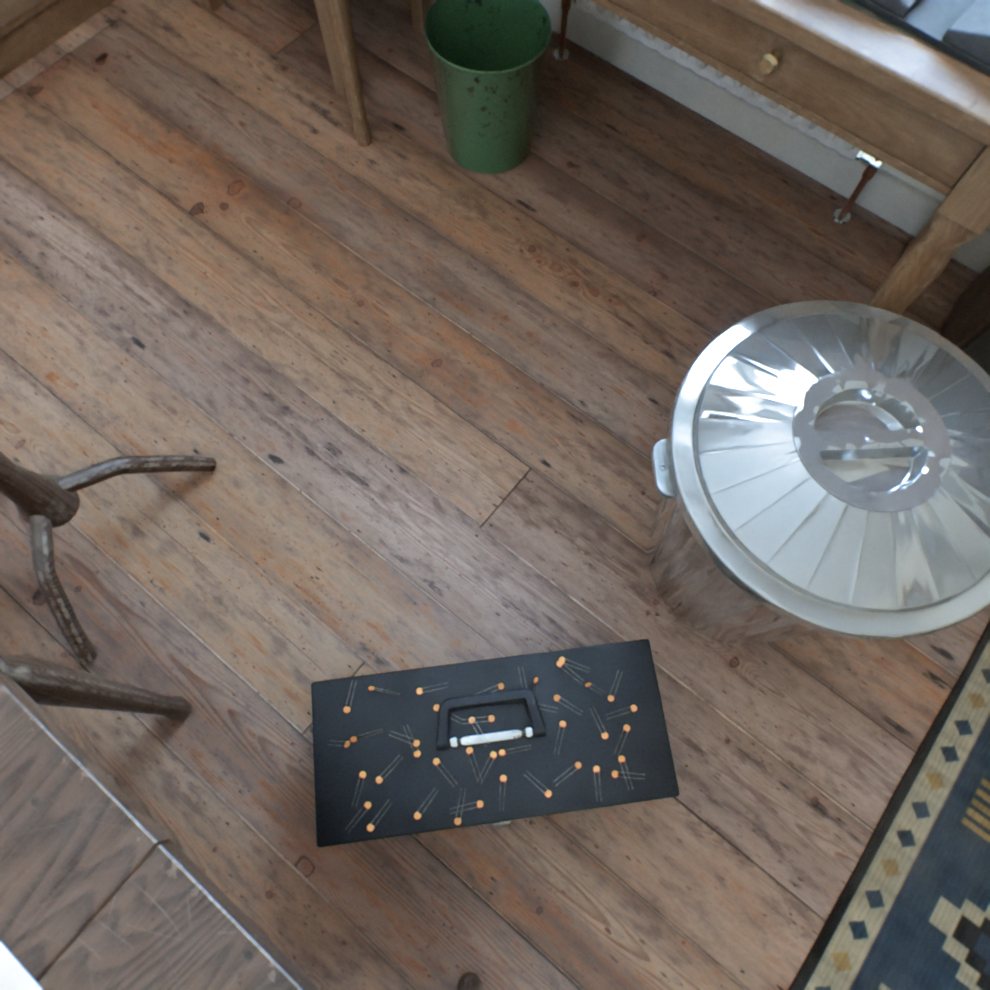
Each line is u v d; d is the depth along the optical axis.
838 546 0.846
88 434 1.451
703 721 1.274
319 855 1.191
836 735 1.269
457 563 1.369
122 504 1.400
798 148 1.677
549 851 1.198
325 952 1.143
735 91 1.583
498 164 1.671
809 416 0.890
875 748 1.263
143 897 0.515
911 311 1.584
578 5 1.676
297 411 1.476
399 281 1.592
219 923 0.510
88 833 0.529
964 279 1.616
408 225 1.646
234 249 1.616
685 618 1.291
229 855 1.189
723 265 1.619
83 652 1.256
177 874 0.521
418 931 1.155
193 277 1.588
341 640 1.315
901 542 0.845
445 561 1.370
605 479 1.433
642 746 1.047
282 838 1.199
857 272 1.618
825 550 0.847
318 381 1.501
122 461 1.240
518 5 1.534
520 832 1.207
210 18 1.872
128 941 0.506
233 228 1.636
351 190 1.680
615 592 1.353
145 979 0.498
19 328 1.536
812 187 1.702
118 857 0.524
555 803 1.019
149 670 1.291
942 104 0.794
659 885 1.183
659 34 0.990
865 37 0.819
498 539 1.387
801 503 0.858
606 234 1.645
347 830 1.003
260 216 1.649
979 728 1.271
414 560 1.369
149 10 1.879
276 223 1.643
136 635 1.313
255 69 1.811
